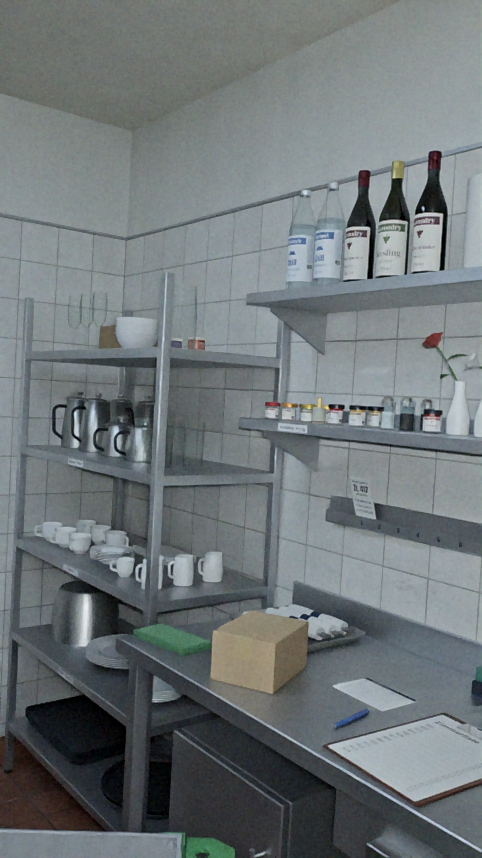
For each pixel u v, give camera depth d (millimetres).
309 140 2289
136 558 2633
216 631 1648
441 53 1905
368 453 2069
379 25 2074
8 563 2949
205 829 1778
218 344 2634
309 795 1615
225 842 1716
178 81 2625
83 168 3037
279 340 2319
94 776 2509
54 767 2553
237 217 2564
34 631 2874
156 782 2456
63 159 2983
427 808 1170
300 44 2300
